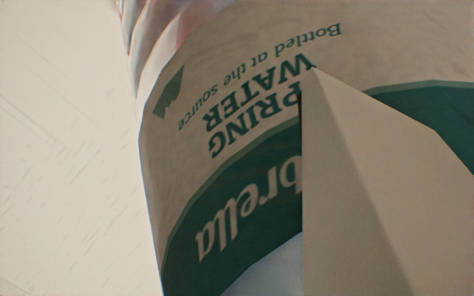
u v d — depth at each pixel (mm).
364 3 135
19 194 401
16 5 346
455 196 89
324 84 104
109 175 409
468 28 136
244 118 127
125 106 389
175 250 129
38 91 372
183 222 129
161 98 146
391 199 77
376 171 82
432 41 130
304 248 82
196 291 121
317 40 130
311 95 104
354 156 83
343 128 90
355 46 128
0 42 353
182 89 141
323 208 83
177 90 142
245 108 128
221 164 125
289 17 135
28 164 392
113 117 390
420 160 95
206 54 140
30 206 407
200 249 122
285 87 126
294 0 137
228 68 135
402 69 124
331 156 87
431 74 124
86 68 372
